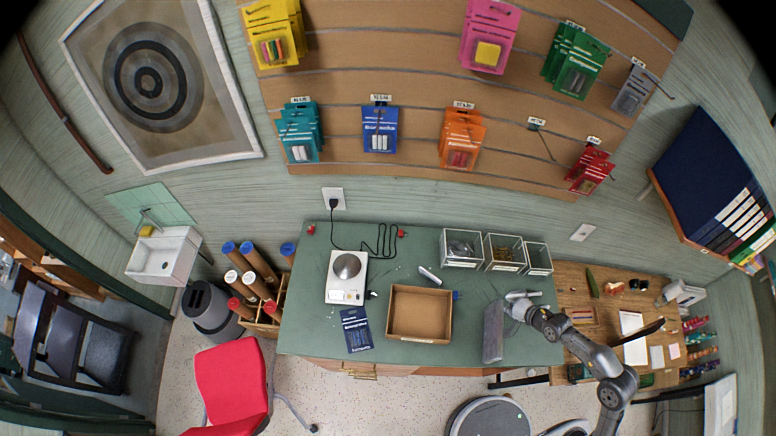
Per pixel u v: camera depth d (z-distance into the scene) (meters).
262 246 1.290
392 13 0.340
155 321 1.790
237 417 1.146
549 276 0.939
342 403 1.593
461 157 0.583
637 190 0.639
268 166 0.788
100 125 0.482
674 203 0.444
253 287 1.227
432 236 1.007
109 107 0.428
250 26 0.297
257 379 1.210
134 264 1.072
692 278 1.064
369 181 0.845
